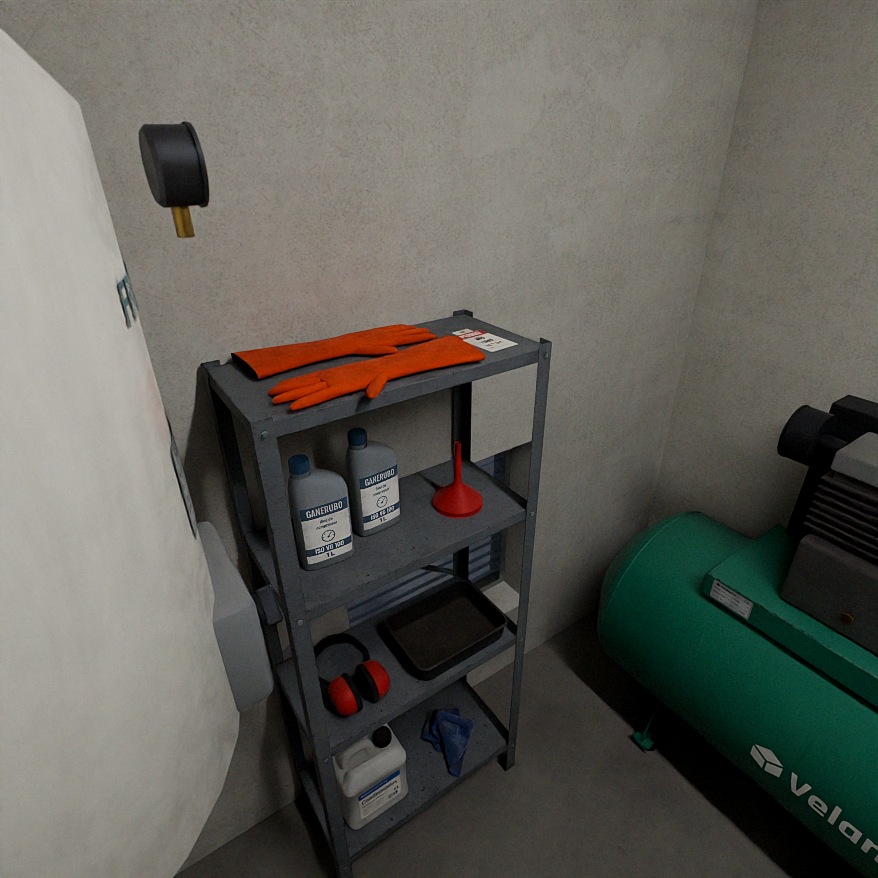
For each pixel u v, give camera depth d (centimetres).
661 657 161.0
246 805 161.1
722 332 186.6
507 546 205.8
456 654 139.0
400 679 139.6
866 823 122.4
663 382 200.3
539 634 221.2
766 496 189.9
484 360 106.0
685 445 211.2
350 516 112.6
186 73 86.0
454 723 173.8
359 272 115.7
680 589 160.9
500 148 123.3
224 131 92.0
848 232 149.5
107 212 32.4
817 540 132.6
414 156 112.6
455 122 114.8
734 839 162.0
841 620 130.9
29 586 25.8
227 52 88.0
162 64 83.9
